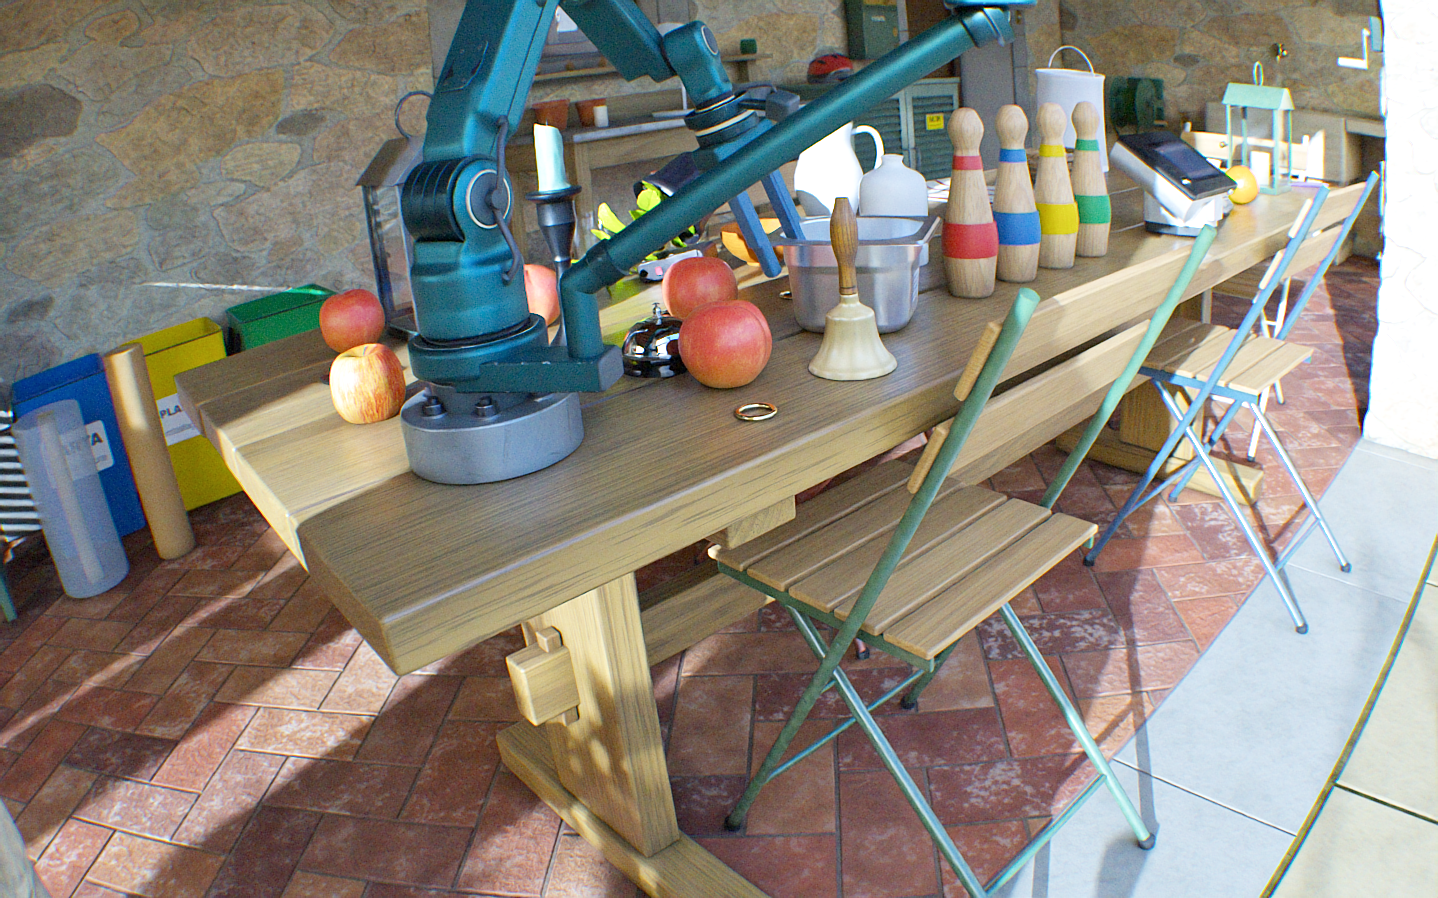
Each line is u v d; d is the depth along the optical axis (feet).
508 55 2.206
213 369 3.710
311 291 9.911
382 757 5.033
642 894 4.049
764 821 4.470
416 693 5.630
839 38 14.623
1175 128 17.721
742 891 3.762
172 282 8.894
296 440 2.749
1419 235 6.784
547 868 4.225
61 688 5.551
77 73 7.428
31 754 4.785
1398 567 5.751
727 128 2.858
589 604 3.494
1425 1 5.919
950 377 2.812
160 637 6.269
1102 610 5.888
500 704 5.503
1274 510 6.813
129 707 5.400
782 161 2.006
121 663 5.910
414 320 3.866
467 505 2.217
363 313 3.548
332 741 5.162
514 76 2.239
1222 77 16.451
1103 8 17.893
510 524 2.107
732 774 4.833
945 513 4.060
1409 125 6.525
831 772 4.773
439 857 4.281
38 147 7.362
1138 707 4.928
